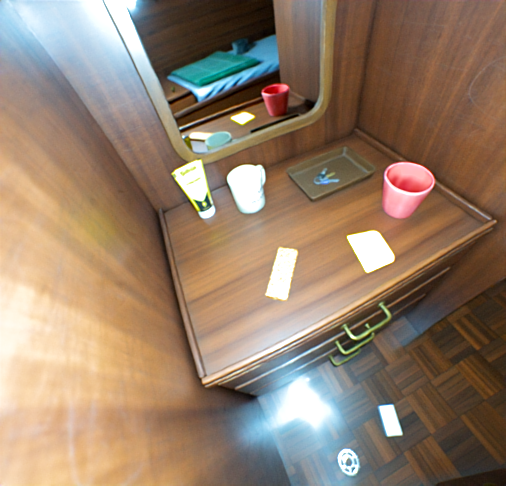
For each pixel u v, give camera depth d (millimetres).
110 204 376
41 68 328
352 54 587
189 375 380
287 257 520
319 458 746
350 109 711
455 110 467
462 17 402
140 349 274
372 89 641
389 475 695
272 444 733
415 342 908
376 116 674
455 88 451
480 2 378
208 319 480
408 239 508
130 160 557
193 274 552
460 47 419
